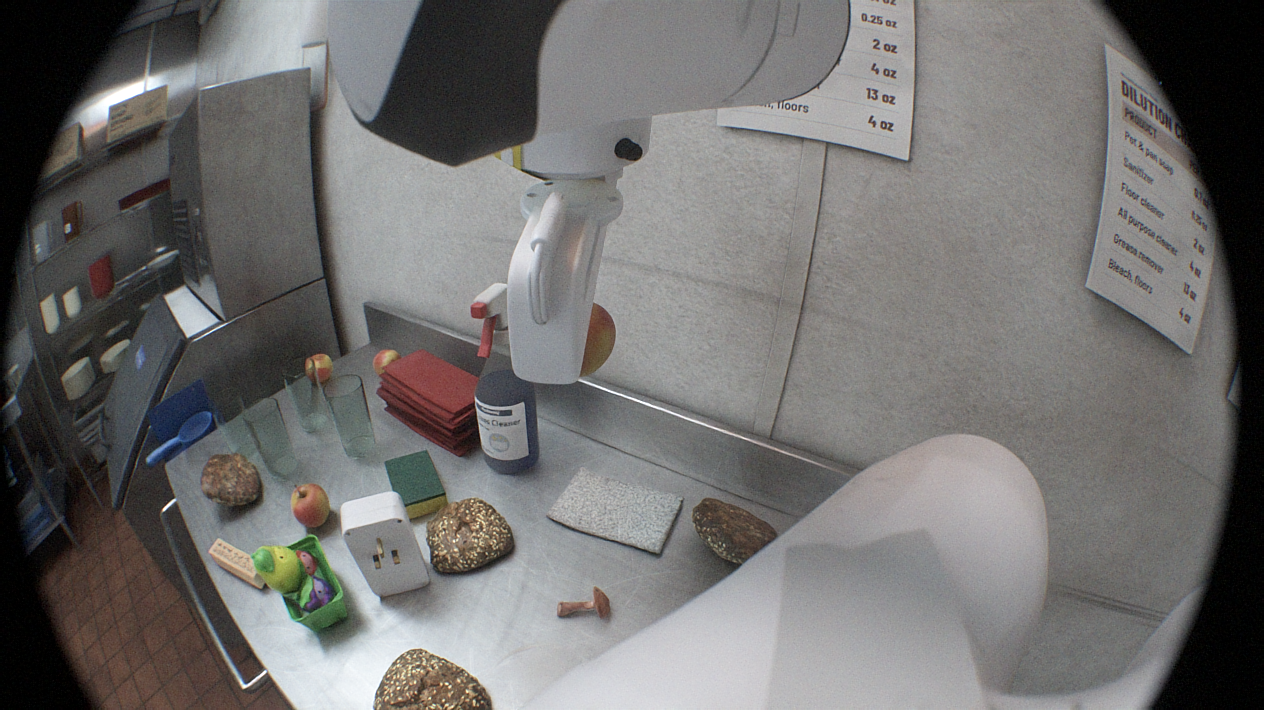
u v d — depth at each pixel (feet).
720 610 0.325
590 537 1.917
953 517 0.341
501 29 0.199
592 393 2.341
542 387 2.507
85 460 4.258
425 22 0.193
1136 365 0.938
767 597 0.318
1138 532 1.053
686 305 1.969
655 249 1.923
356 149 2.619
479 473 2.206
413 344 2.997
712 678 0.248
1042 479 1.370
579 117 0.367
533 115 0.318
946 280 1.358
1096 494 1.203
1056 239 1.030
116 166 3.604
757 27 0.330
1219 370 0.557
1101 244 0.876
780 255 1.666
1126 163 0.662
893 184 1.319
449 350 2.803
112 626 2.497
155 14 2.339
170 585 3.566
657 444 2.272
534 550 1.836
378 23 0.207
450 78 0.237
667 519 1.967
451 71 0.231
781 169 1.510
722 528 1.721
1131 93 0.492
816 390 1.827
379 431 2.417
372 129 0.312
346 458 2.198
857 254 1.507
